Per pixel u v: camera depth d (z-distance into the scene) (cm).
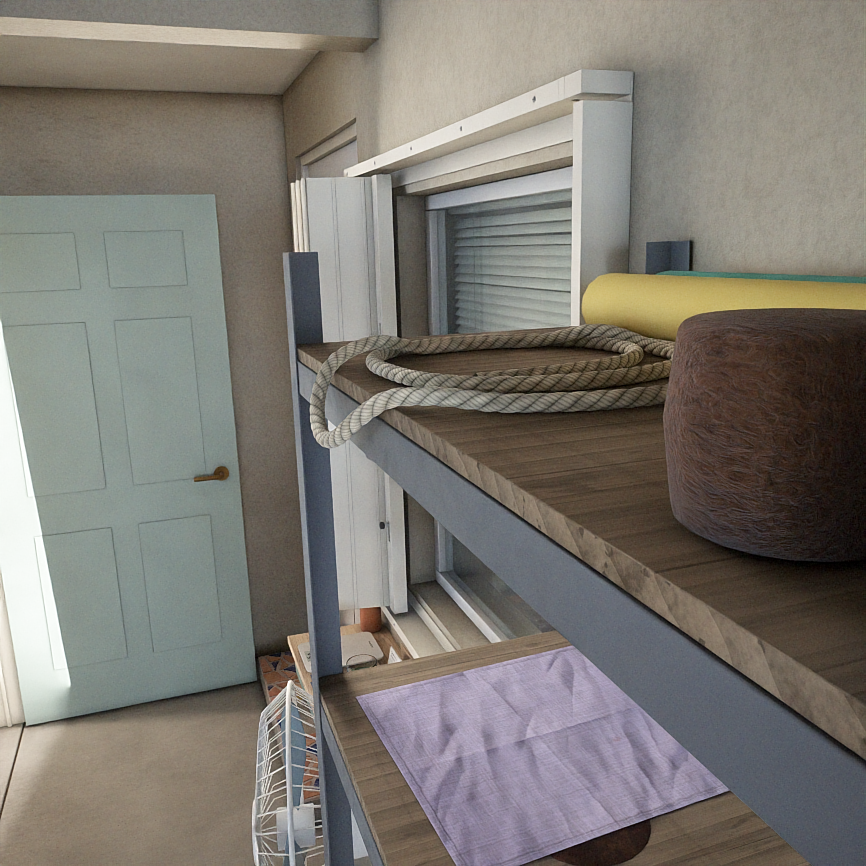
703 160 86.1
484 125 121.7
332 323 192.4
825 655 18.1
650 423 41.3
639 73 95.4
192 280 304.0
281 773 287.2
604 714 79.9
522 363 63.1
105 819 266.4
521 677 87.2
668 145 91.5
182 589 327.4
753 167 79.2
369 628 240.2
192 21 177.9
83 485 306.2
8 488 298.0
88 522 310.0
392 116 187.8
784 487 21.9
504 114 114.7
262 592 364.1
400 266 195.0
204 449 318.8
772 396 21.7
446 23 150.7
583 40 106.3
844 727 16.7
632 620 24.0
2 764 296.8
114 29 177.9
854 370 20.9
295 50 250.8
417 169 173.6
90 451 304.4
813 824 17.7
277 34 185.8
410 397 45.6
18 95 292.8
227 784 282.1
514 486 31.5
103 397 302.3
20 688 314.7
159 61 260.2
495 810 66.9
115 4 172.4
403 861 61.7
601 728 77.7
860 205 67.9
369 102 204.8
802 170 73.4
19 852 252.7
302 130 290.1
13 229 280.9
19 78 279.2
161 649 329.7
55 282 288.4
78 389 298.4
